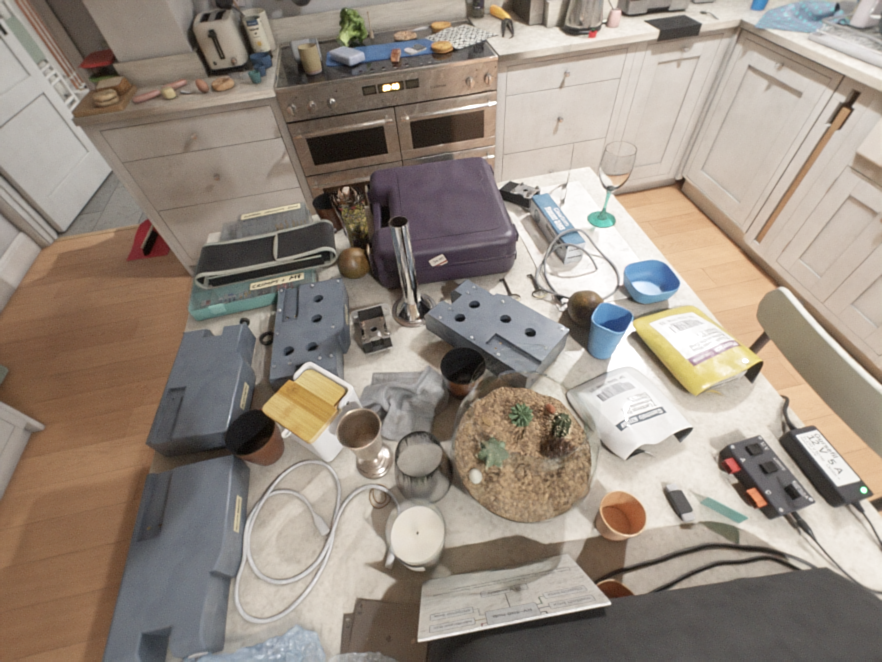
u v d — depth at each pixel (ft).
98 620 4.493
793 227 6.262
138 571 1.831
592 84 6.711
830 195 5.653
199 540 1.896
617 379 2.452
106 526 5.114
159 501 2.048
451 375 2.539
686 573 1.863
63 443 5.876
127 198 9.896
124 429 5.955
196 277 2.962
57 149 9.268
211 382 2.447
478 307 2.707
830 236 5.785
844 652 1.230
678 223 8.025
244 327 2.742
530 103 6.739
